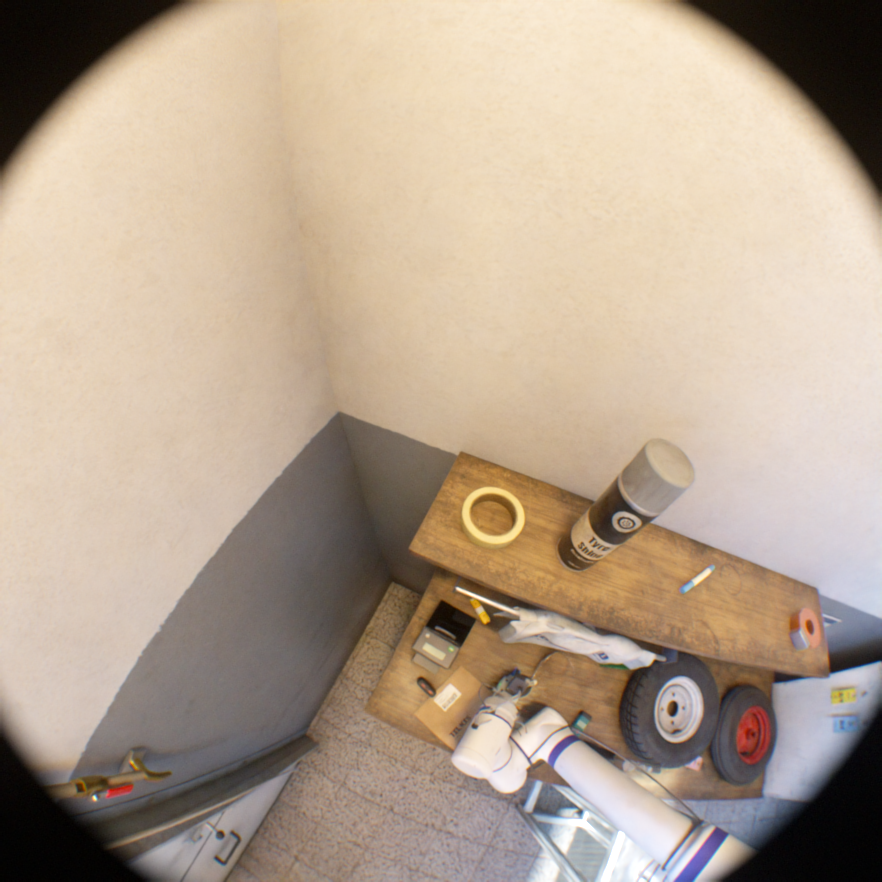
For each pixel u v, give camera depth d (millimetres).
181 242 208
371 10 101
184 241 211
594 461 427
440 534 440
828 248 93
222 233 247
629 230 202
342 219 313
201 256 238
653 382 297
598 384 338
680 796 394
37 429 133
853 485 183
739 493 319
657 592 368
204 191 198
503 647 822
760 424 244
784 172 82
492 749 447
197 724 396
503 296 315
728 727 466
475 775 421
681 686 623
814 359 160
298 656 828
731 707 514
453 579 976
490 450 519
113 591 234
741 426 262
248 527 479
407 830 809
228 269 279
